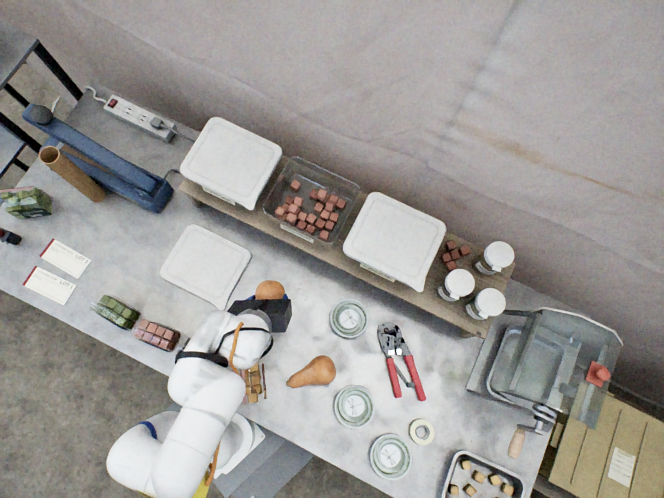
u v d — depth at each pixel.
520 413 1.105
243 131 1.055
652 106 0.670
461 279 0.965
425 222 1.009
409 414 1.098
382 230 1.002
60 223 1.198
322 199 1.073
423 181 1.160
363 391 1.093
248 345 0.790
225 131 1.054
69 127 1.027
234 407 0.755
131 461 0.750
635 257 1.033
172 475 0.671
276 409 1.094
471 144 0.910
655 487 1.216
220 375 0.758
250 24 0.909
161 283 1.164
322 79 0.918
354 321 1.142
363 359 1.128
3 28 1.158
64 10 1.245
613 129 0.735
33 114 0.970
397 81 0.833
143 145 1.259
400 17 0.702
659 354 1.458
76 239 1.188
